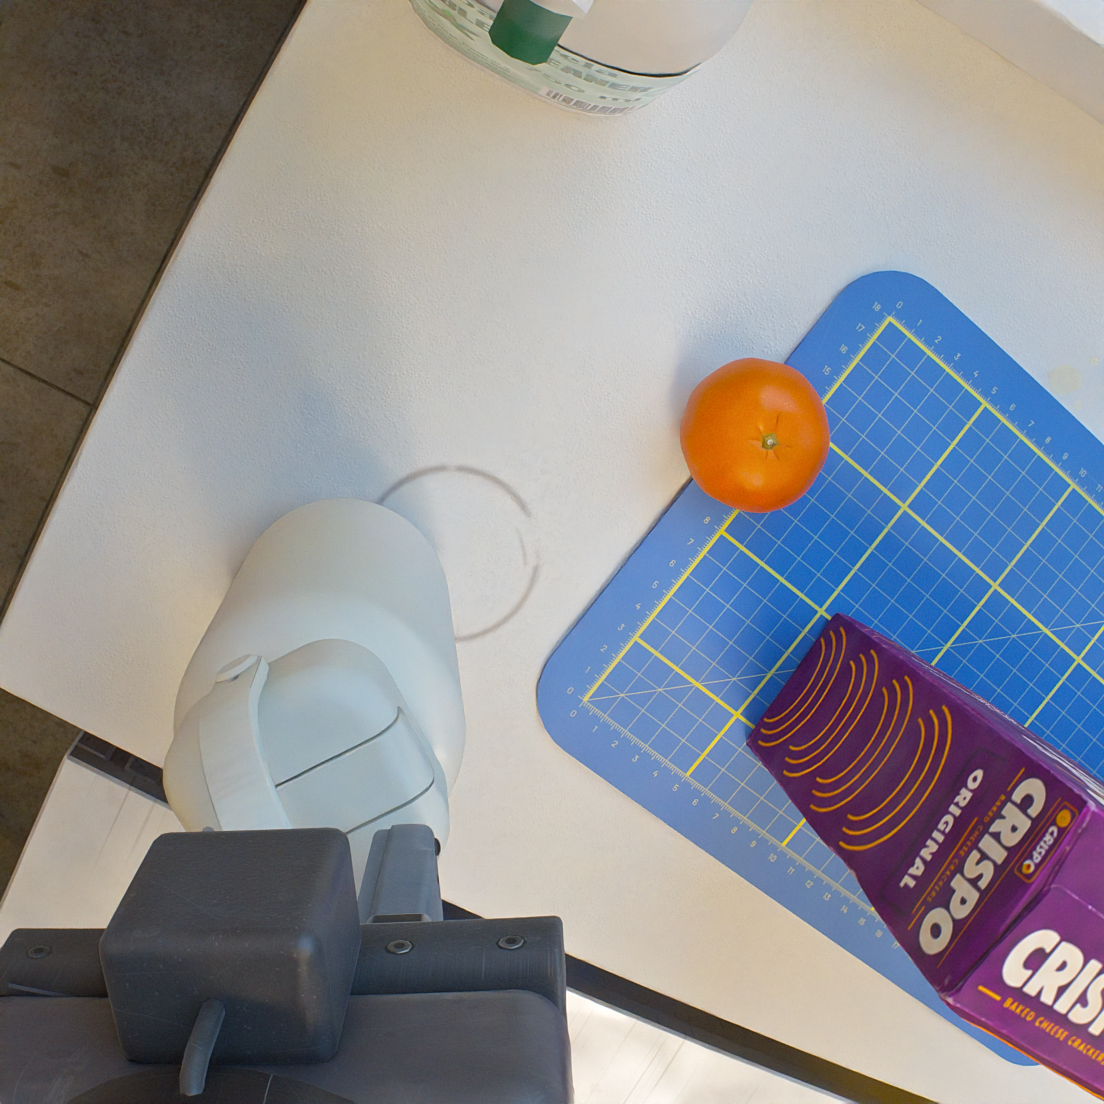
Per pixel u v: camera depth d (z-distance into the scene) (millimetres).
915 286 511
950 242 512
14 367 1374
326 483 509
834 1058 578
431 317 501
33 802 1466
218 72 1335
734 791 544
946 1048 583
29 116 1324
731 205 502
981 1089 590
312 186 487
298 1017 188
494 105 487
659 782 540
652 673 531
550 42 309
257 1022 188
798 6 490
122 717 519
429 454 510
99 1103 173
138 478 502
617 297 505
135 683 517
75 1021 202
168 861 208
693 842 547
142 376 495
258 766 270
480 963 217
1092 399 530
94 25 1312
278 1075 188
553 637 528
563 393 511
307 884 199
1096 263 519
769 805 547
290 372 500
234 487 506
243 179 484
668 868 552
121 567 508
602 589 527
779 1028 572
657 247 503
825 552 528
